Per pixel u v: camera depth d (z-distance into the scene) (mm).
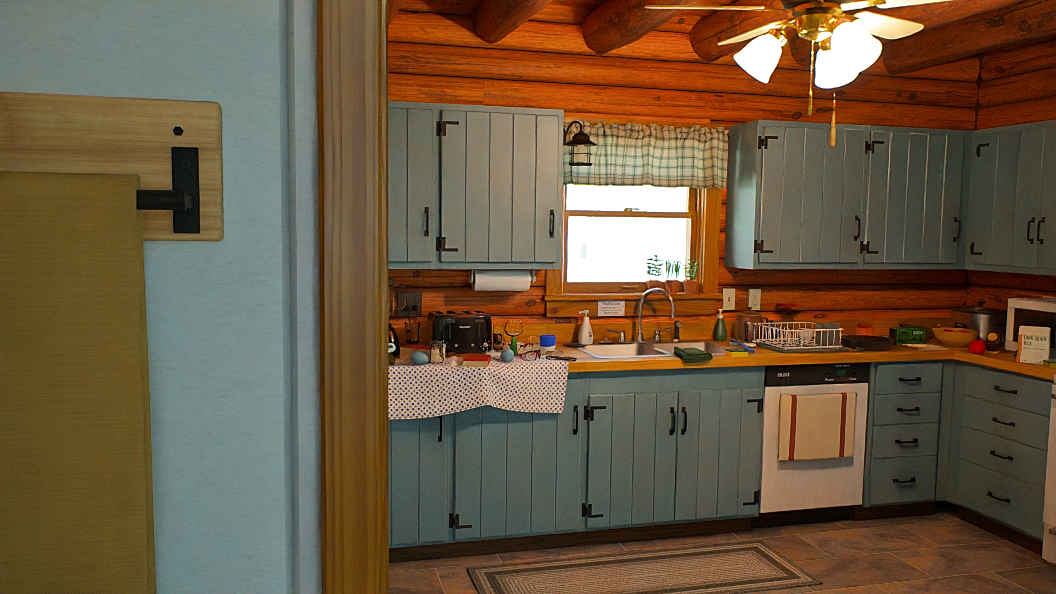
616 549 4032
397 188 3884
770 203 4390
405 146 3876
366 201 576
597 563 3844
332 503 589
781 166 4387
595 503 3970
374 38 568
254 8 563
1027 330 4025
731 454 4136
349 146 570
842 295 4943
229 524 590
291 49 574
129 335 484
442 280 4317
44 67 534
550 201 4080
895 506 4528
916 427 4407
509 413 3820
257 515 594
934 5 3649
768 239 4406
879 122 4911
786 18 3728
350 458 589
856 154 4497
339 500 590
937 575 3783
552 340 4149
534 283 4455
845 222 4517
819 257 4499
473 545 3928
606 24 4066
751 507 4192
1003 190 4470
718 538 4194
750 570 3792
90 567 492
